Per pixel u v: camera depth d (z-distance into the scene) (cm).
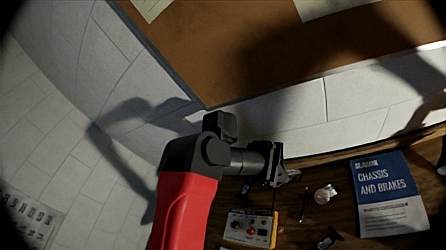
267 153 25.0
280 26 17.1
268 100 31.1
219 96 31.0
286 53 20.3
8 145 22.5
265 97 30.7
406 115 20.6
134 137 68.3
